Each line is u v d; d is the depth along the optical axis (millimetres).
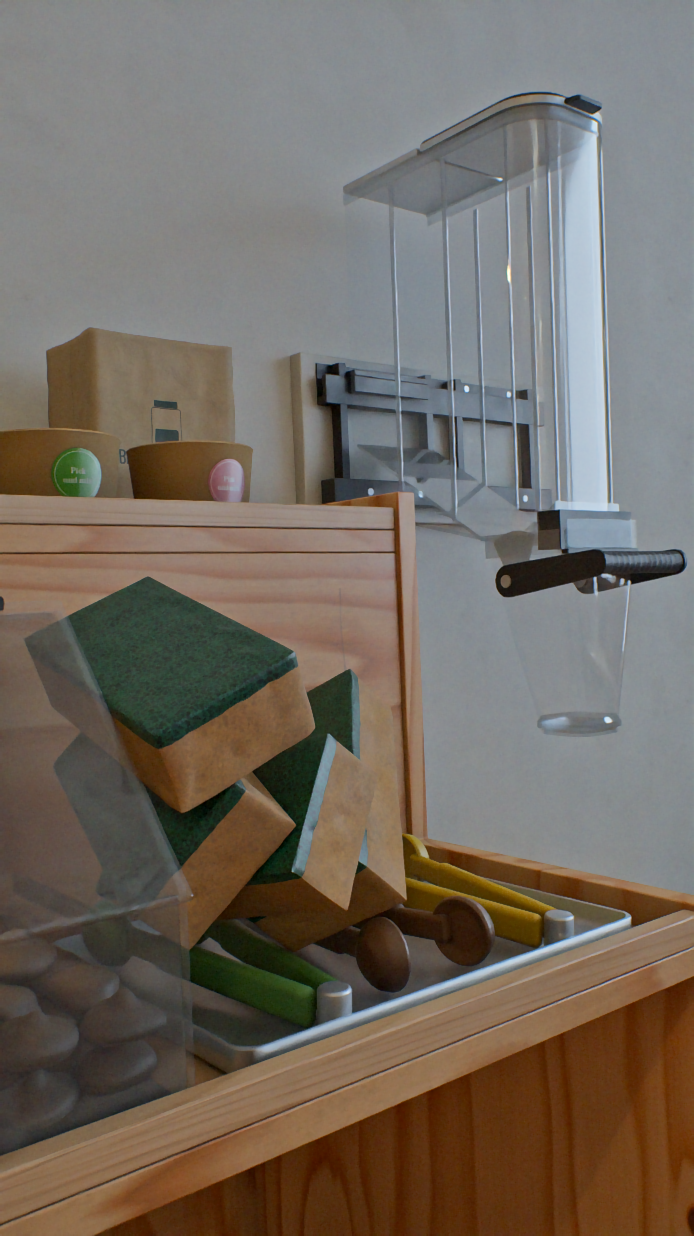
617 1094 696
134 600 573
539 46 1375
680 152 1568
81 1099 444
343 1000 508
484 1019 521
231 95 1080
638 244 1501
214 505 739
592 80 1442
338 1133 939
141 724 463
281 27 1120
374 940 558
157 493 781
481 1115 796
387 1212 889
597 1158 711
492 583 1308
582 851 1409
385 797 616
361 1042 473
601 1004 578
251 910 555
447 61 1271
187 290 1045
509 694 1325
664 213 1541
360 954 565
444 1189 832
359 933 574
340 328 1164
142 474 786
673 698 1540
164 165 1031
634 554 902
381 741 645
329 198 1157
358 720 631
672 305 1550
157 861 456
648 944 604
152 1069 438
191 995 579
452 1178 824
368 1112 475
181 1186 416
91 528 681
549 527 925
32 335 946
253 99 1097
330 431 1130
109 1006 415
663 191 1540
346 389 1123
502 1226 784
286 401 1118
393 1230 884
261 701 484
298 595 783
